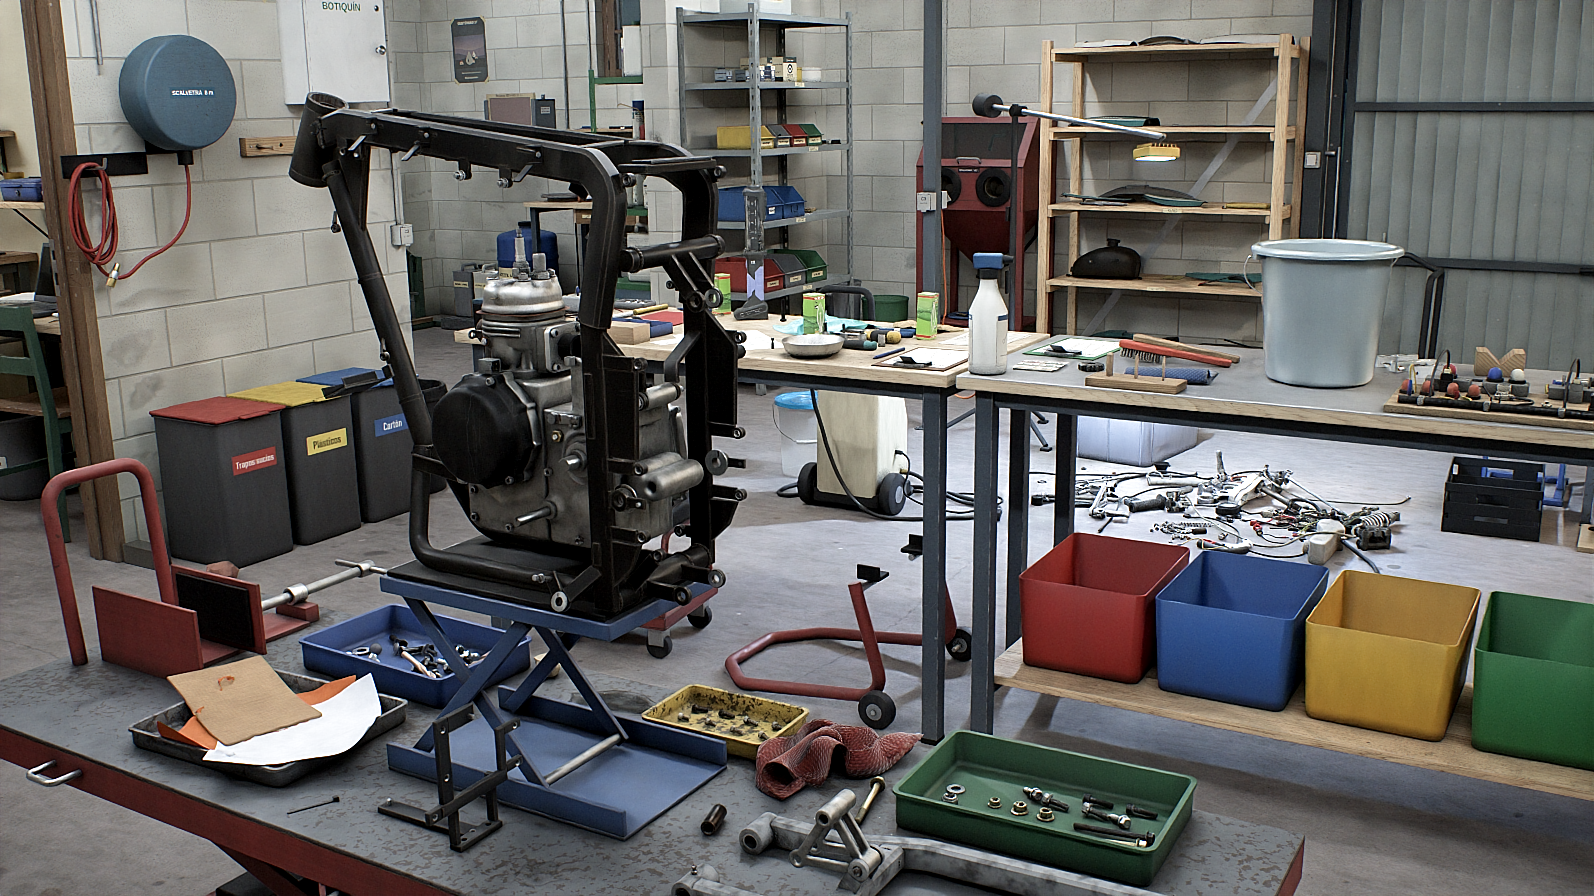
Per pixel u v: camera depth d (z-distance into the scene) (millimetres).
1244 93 7077
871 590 4288
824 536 4828
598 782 1884
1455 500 4718
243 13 4842
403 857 1711
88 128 4402
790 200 7392
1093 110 7485
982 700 3158
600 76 9084
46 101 4346
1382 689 2824
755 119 6849
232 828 1840
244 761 1893
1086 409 2902
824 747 1868
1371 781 3031
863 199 8281
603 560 1673
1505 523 4806
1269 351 2866
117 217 4522
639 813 1799
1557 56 6390
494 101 9282
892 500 5005
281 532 4705
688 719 2072
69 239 4427
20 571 4582
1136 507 5029
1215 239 7301
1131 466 5673
